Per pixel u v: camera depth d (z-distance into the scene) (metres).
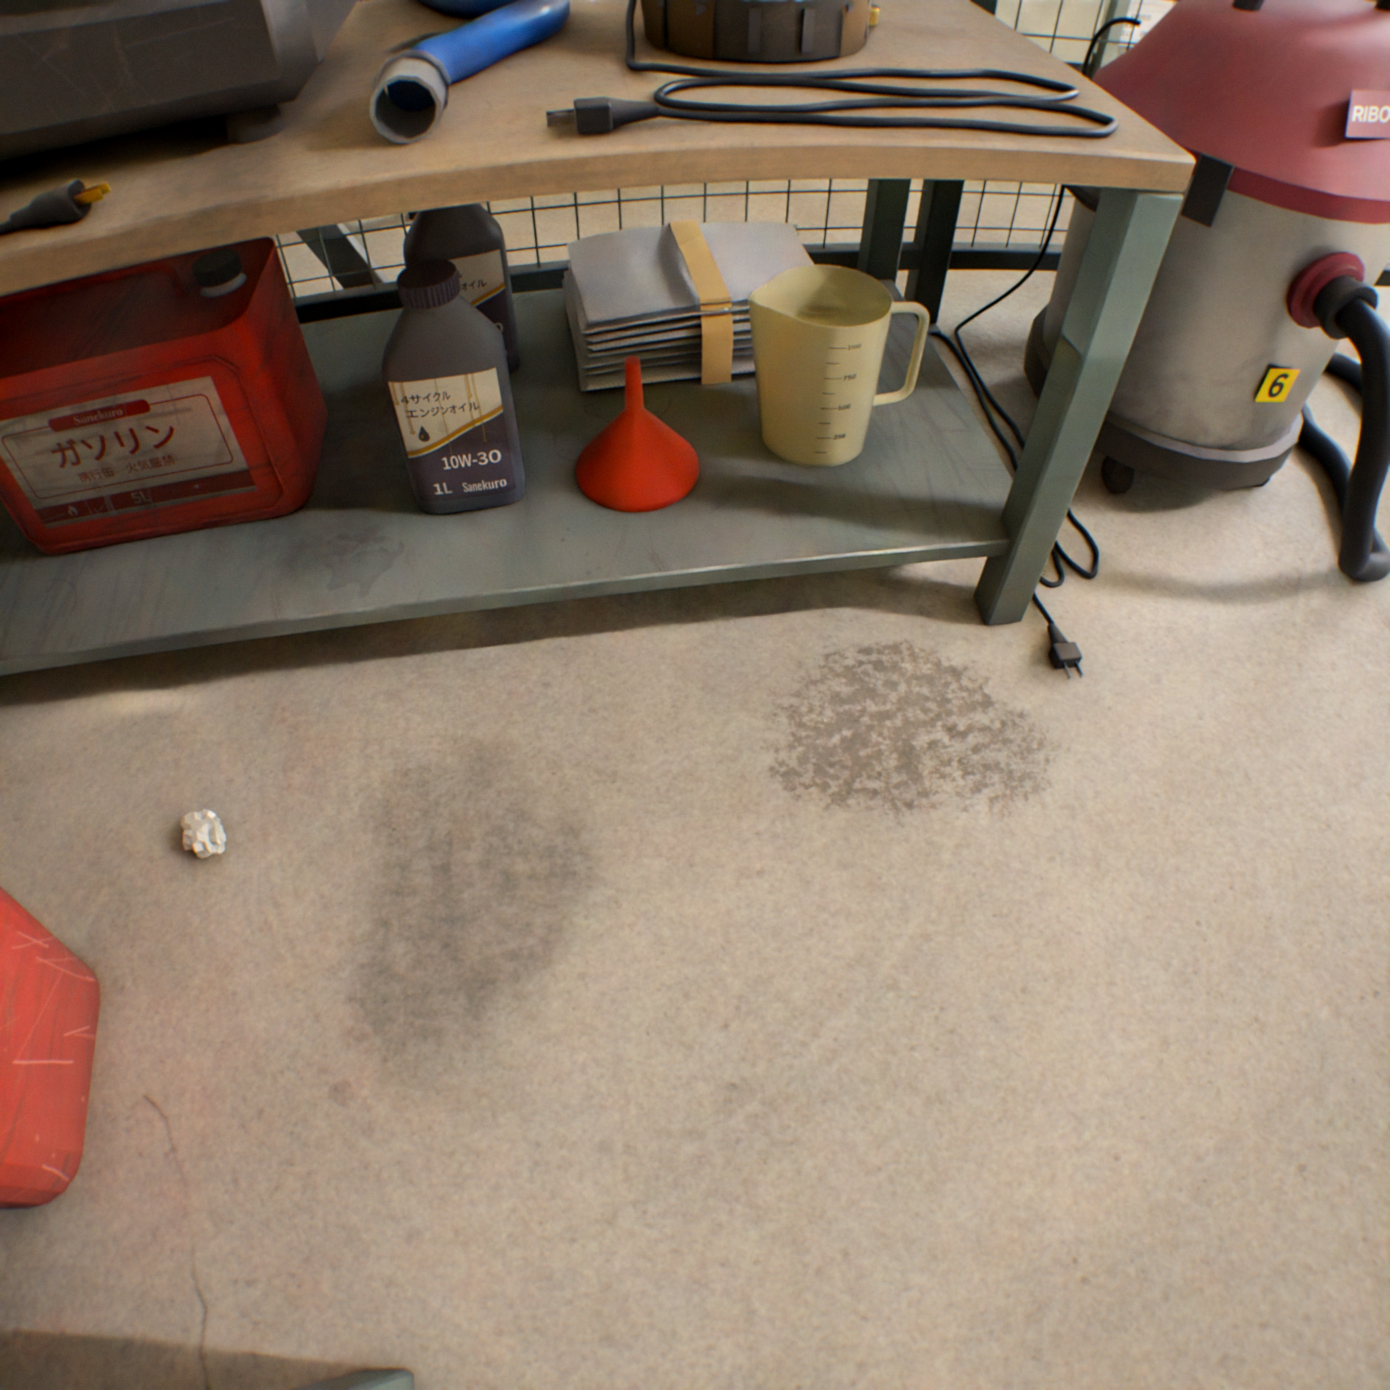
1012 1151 0.557
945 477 0.802
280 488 0.757
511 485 0.766
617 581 0.732
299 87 0.462
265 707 0.788
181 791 0.735
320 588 0.730
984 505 0.780
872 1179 0.552
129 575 0.747
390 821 0.719
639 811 0.723
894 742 0.758
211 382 0.656
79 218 0.432
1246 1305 0.481
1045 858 0.690
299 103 0.529
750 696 0.789
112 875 0.685
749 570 0.743
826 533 0.758
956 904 0.670
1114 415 0.875
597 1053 0.609
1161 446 0.853
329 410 0.879
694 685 0.796
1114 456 0.896
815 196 1.391
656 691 0.793
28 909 0.663
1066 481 0.689
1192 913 0.655
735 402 0.868
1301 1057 0.578
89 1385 0.460
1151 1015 0.608
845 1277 0.513
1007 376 1.078
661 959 0.650
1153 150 0.471
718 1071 0.600
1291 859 0.678
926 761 0.747
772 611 0.846
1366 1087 0.559
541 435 0.842
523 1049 0.610
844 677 0.800
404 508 0.785
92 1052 0.592
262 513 0.773
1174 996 0.616
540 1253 0.526
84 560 0.762
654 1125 0.578
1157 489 0.954
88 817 0.718
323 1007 0.625
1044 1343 0.479
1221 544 0.902
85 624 0.713
